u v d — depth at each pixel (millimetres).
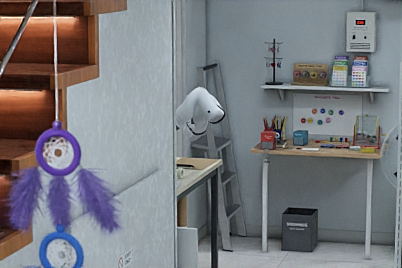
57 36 2731
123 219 2899
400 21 7436
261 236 7963
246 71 7804
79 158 864
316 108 7696
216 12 7798
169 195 3364
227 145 7906
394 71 7503
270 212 7919
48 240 882
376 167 7646
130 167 3004
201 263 7284
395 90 7522
